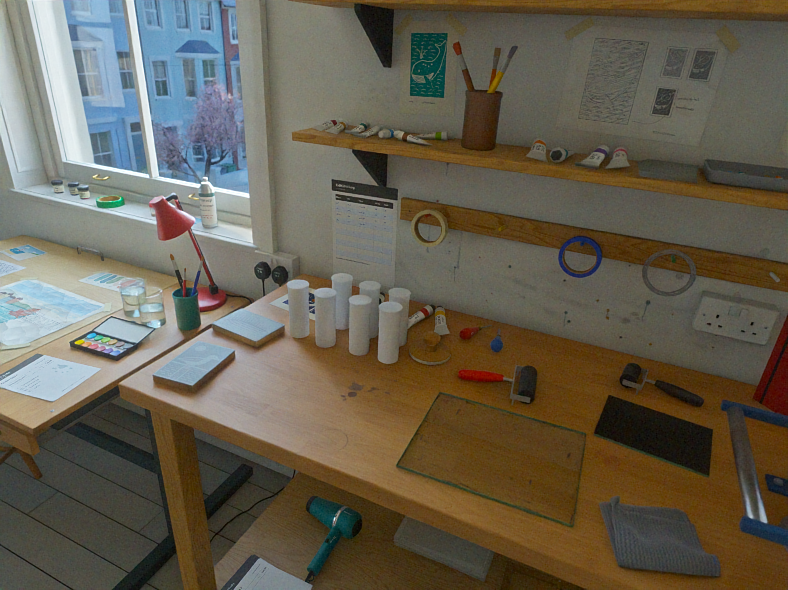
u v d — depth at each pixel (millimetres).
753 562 782
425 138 1269
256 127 1527
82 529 1819
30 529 1809
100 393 1306
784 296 1143
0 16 1968
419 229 1456
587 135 1188
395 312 1158
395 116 1363
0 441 2179
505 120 1251
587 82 1148
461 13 1204
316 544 1604
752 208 1107
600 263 1236
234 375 1143
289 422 1013
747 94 1039
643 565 755
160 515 1888
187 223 1580
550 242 1295
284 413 1036
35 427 1169
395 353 1209
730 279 1157
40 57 2027
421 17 1244
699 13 898
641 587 736
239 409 1040
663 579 749
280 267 1652
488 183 1325
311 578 1502
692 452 984
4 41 1999
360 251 1564
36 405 1234
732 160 1090
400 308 1170
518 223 1311
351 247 1572
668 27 1052
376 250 1539
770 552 799
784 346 1084
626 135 1154
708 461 964
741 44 1014
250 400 1067
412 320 1379
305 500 1754
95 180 2151
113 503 1925
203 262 1692
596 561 770
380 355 1213
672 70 1075
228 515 1902
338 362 1209
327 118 1447
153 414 1155
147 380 1111
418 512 859
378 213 1490
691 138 1105
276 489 2022
